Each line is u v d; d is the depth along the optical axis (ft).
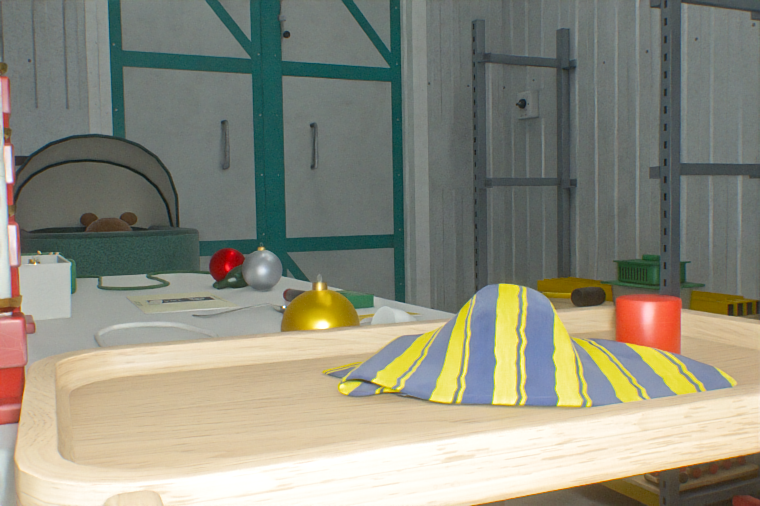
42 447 0.906
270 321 2.854
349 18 9.951
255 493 0.822
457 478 0.915
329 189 9.937
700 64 7.694
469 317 1.405
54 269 3.021
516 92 10.454
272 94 9.533
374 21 10.102
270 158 9.558
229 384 1.451
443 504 0.912
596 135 9.086
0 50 8.056
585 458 0.985
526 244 10.367
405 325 1.793
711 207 7.660
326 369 1.570
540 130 9.997
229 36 9.299
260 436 1.115
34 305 2.998
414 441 0.902
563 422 0.972
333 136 9.928
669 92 6.332
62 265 3.029
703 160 7.708
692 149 7.848
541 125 9.975
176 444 1.085
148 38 8.901
